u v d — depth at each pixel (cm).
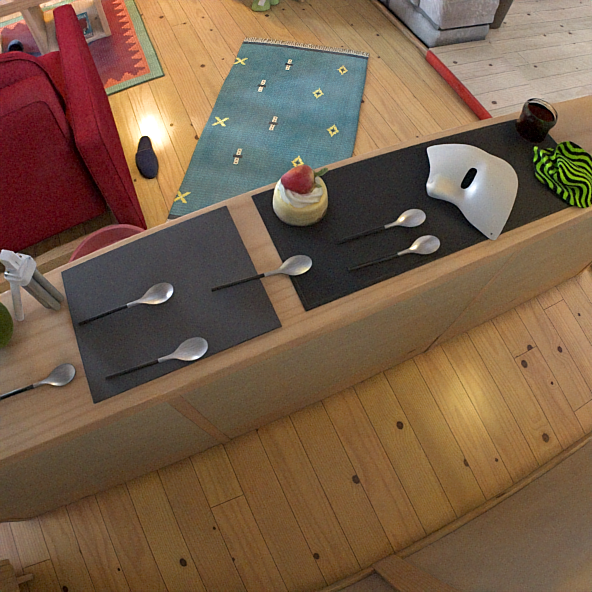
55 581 123.1
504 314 164.0
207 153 188.3
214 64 213.3
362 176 68.1
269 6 233.2
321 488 139.3
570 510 88.3
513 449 144.8
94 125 118.0
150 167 180.7
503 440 146.0
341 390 150.9
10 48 221.1
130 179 168.0
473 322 150.1
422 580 92.0
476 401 151.2
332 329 61.8
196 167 185.2
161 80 208.3
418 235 64.3
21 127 104.6
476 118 203.7
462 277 89.7
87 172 133.6
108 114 167.3
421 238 63.5
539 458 143.6
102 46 220.5
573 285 170.0
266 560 130.0
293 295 60.3
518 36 227.5
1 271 165.2
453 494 139.0
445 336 148.6
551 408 150.5
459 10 197.2
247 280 59.9
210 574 127.6
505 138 73.0
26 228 137.7
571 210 67.8
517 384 153.7
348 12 235.9
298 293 60.3
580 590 54.2
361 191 67.0
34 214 134.5
